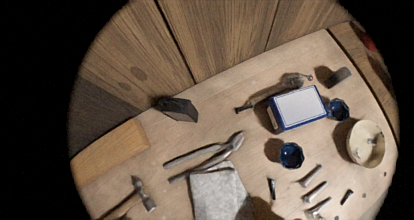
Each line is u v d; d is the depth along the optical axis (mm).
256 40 393
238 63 460
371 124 402
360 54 478
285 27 398
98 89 268
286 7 321
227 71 457
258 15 308
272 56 468
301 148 378
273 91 435
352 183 398
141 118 430
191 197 392
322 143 419
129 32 206
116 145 377
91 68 216
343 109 413
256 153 413
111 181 396
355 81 456
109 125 401
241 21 304
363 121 401
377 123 431
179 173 403
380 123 431
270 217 383
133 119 391
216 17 265
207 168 388
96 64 217
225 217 354
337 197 391
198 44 308
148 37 234
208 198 361
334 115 424
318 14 398
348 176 402
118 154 373
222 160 410
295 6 329
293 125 360
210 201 359
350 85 453
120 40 208
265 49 464
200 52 334
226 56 397
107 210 380
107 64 232
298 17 377
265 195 394
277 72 457
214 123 428
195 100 440
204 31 283
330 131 425
